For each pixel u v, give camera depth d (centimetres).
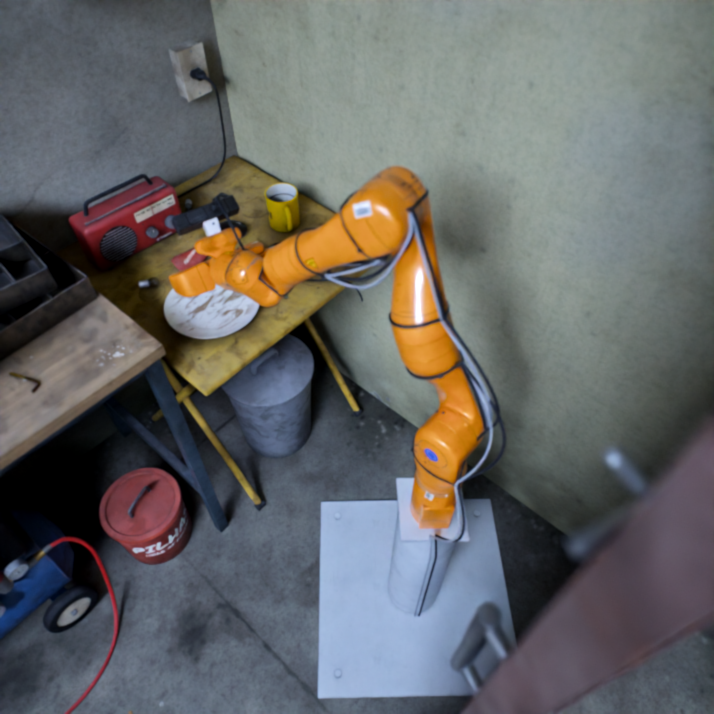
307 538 174.2
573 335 126.0
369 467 188.7
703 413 115.5
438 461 98.9
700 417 116.6
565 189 106.6
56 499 182.3
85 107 132.5
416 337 85.3
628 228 102.8
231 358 123.4
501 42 98.6
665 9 80.7
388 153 131.2
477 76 105.2
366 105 127.2
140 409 200.7
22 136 125.8
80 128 134.1
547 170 106.8
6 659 154.9
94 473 187.7
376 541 172.3
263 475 187.0
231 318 129.9
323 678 150.3
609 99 92.3
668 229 98.2
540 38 93.9
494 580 165.4
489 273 131.9
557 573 167.8
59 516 178.9
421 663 152.4
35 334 110.3
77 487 184.8
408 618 159.1
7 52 115.8
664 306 107.2
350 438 195.4
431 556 126.6
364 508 178.6
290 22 128.2
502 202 117.8
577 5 87.6
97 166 141.9
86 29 124.3
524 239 119.5
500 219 120.7
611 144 96.2
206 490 155.0
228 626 159.2
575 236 111.0
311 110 140.1
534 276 123.6
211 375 120.6
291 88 140.4
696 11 78.6
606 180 100.3
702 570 17.9
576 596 25.6
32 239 120.5
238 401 163.1
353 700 148.4
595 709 147.4
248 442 190.3
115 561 170.3
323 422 199.3
